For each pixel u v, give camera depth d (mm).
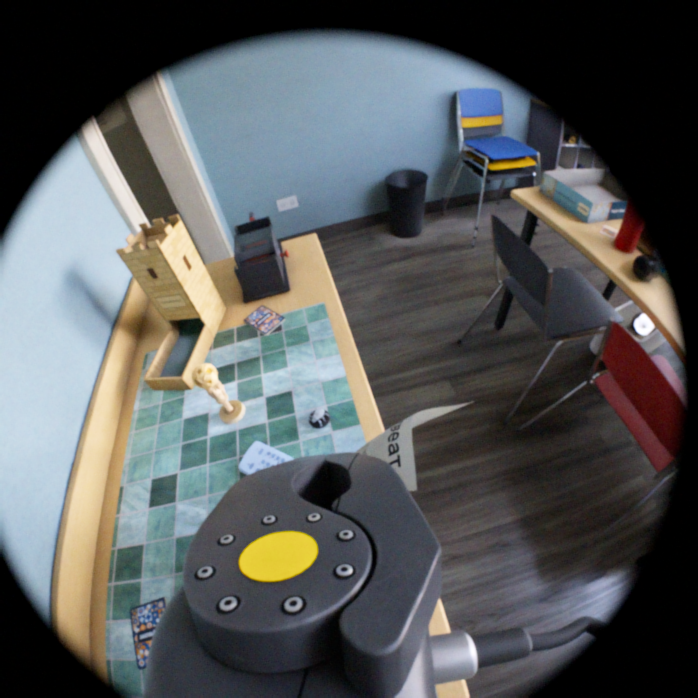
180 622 65
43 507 427
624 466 1208
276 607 54
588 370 1503
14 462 395
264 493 103
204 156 1966
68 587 401
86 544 466
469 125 1992
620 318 1110
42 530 412
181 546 466
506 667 920
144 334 792
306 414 565
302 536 76
